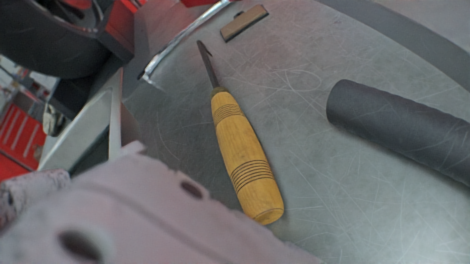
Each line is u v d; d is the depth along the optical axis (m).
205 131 0.275
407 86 0.179
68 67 0.461
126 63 0.520
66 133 0.351
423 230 0.127
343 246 0.150
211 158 0.250
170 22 0.524
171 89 0.360
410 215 0.136
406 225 0.135
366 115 0.152
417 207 0.136
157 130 0.326
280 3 0.332
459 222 0.115
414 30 0.200
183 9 0.527
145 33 0.585
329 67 0.231
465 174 0.106
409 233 0.131
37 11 0.339
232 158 0.193
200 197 0.056
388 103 0.144
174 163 0.275
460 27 0.866
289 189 0.192
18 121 2.600
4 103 2.847
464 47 0.820
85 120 0.347
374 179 0.161
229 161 0.194
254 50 0.303
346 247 0.149
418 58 0.184
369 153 0.172
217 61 0.333
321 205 0.173
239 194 0.180
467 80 0.151
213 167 0.243
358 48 0.223
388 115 0.141
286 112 0.231
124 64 0.547
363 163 0.171
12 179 0.061
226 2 0.397
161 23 0.557
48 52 0.392
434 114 0.124
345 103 0.163
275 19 0.316
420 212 0.133
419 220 0.131
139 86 0.429
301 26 0.282
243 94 0.273
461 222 0.114
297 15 0.297
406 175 0.150
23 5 0.309
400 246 0.130
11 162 2.416
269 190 0.173
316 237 0.163
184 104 0.322
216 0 0.435
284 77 0.254
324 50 0.245
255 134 0.215
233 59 0.316
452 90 0.155
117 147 0.225
